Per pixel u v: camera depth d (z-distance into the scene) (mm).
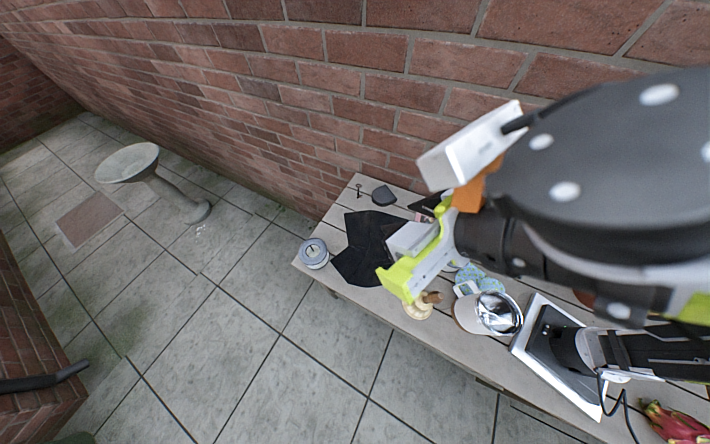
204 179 1834
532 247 105
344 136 649
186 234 1489
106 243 1476
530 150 74
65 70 1737
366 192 686
